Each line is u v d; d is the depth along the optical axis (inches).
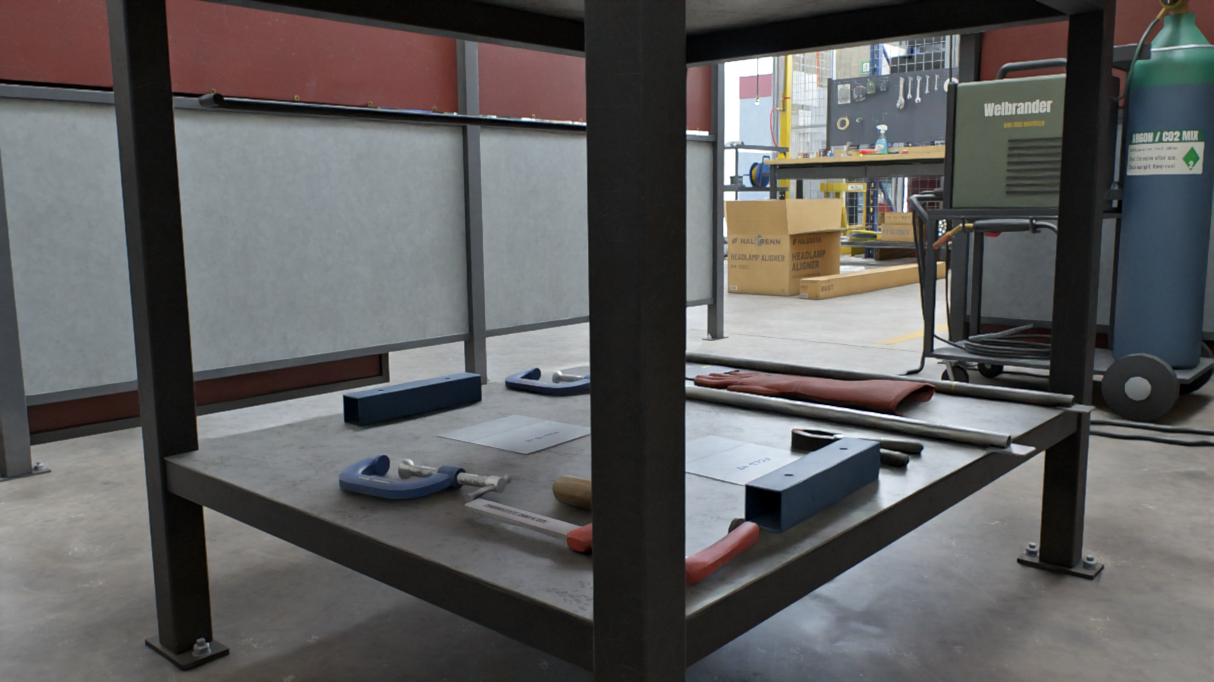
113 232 84.16
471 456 45.39
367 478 39.75
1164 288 96.60
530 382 60.45
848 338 153.00
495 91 115.35
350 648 48.50
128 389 85.87
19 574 58.77
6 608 53.81
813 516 36.28
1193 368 98.26
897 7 59.96
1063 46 115.09
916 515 39.47
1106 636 48.85
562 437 48.64
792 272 219.80
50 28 79.11
